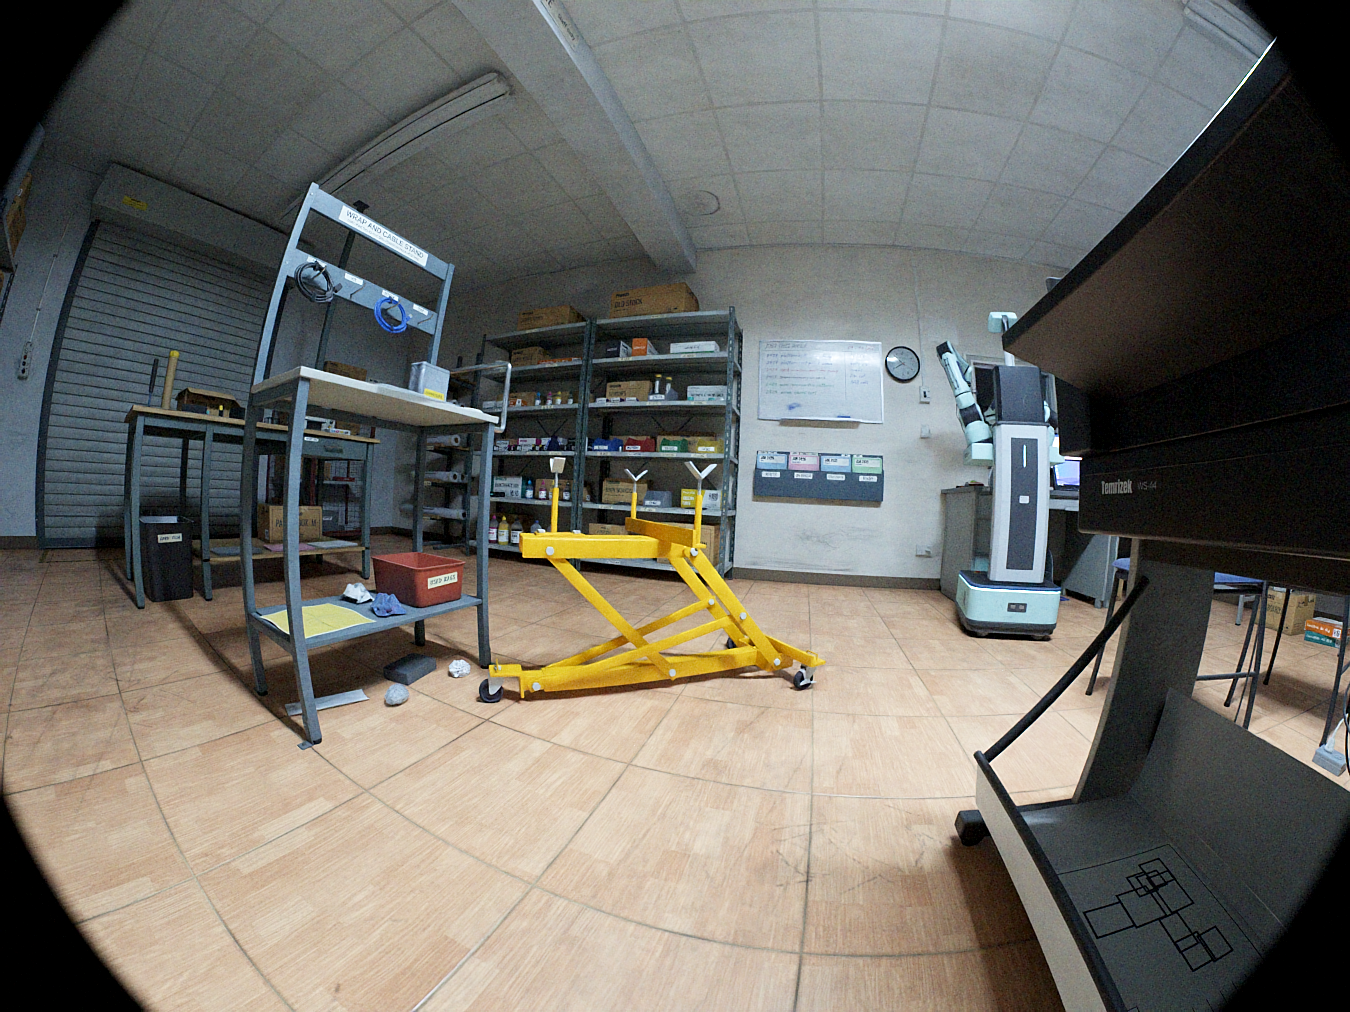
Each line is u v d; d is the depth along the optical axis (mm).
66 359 779
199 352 1967
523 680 1070
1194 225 128
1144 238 178
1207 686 703
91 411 1075
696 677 1379
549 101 1538
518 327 3392
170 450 1820
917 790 706
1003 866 429
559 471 1146
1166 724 381
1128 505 389
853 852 553
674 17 1208
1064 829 394
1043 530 1585
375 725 801
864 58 1310
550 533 1125
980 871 436
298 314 2905
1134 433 375
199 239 1568
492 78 1438
